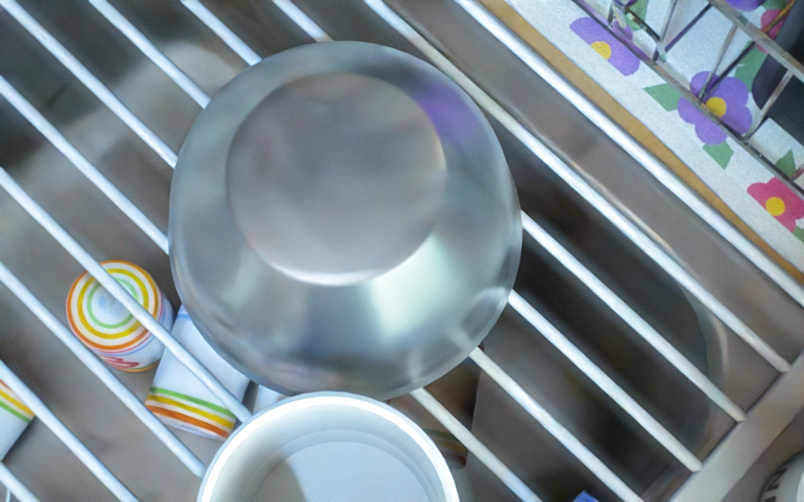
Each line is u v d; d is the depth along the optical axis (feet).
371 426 1.648
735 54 2.004
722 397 1.855
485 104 1.960
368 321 1.673
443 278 1.686
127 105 2.684
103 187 1.926
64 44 2.498
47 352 2.572
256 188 1.668
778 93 1.657
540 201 2.133
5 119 2.522
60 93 2.596
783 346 1.906
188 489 2.511
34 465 2.521
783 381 1.860
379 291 1.655
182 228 1.728
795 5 1.632
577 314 2.419
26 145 2.615
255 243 1.653
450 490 1.482
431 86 1.748
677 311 2.009
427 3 2.032
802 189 1.885
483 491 2.510
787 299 1.919
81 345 1.871
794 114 1.819
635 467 2.164
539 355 2.563
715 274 1.931
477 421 2.542
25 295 1.886
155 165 2.663
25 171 2.629
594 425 2.503
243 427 1.499
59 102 2.609
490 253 1.728
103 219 2.636
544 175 2.038
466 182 1.699
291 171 1.674
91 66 2.613
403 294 1.668
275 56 1.788
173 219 1.751
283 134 1.685
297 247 1.650
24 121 2.571
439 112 1.716
